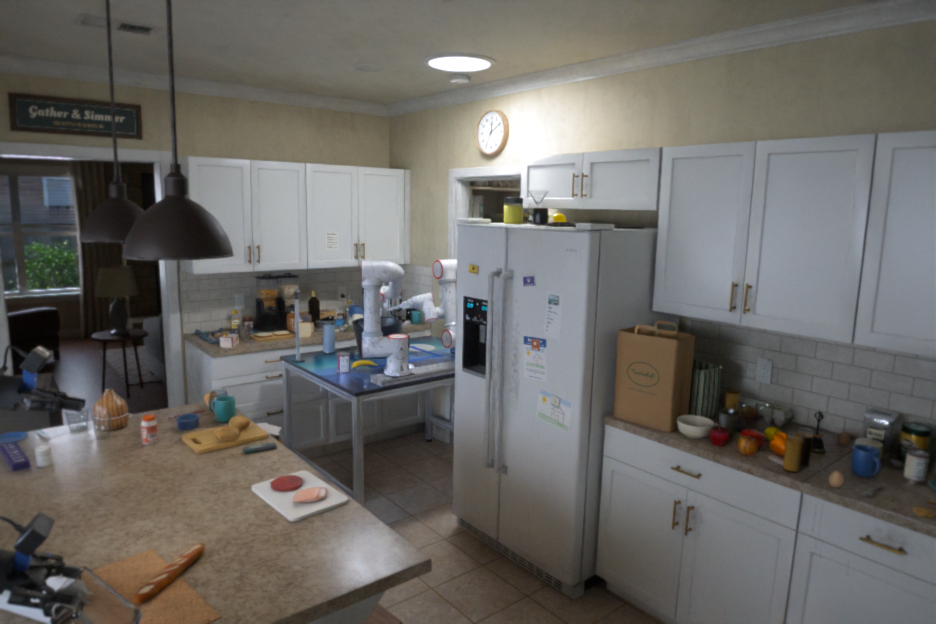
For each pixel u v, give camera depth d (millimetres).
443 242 4684
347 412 4541
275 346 4100
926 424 2344
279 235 4340
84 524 1733
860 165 2169
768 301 2482
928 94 2251
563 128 3662
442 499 3907
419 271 4954
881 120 2381
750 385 2893
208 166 3971
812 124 2583
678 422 2537
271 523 1776
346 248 4685
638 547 2722
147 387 6112
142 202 8076
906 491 2054
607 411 2831
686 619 2546
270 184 4247
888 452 2374
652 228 3062
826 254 2294
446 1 2442
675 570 2570
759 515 2262
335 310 4981
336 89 4394
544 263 2792
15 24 2817
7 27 2865
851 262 2221
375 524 1788
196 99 4156
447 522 3619
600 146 3463
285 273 4568
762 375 2837
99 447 2287
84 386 6085
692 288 2744
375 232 4825
